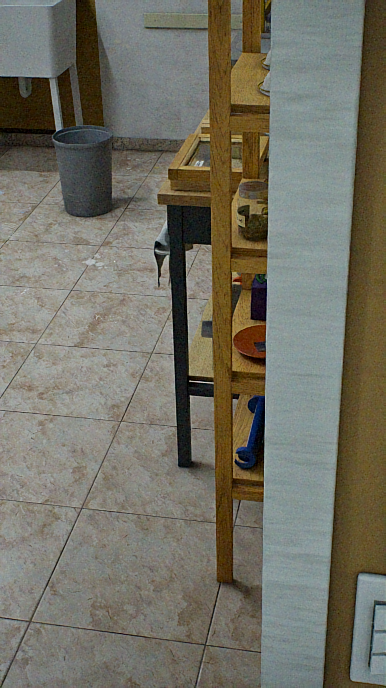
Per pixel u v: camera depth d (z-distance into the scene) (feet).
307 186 2.039
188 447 9.374
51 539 8.650
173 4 16.198
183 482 9.300
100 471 9.481
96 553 8.479
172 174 8.061
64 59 15.789
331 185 2.028
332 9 1.854
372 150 2.014
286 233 2.101
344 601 2.646
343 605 2.654
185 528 8.730
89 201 14.839
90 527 8.775
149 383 10.834
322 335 2.208
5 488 9.291
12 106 17.656
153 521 8.824
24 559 8.437
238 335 7.488
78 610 7.903
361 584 2.570
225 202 6.433
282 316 2.203
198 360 9.323
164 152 17.482
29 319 12.193
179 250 8.342
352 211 2.088
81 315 12.249
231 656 7.449
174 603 7.942
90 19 16.592
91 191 14.760
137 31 16.538
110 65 16.923
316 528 2.489
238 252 6.668
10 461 9.658
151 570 8.279
